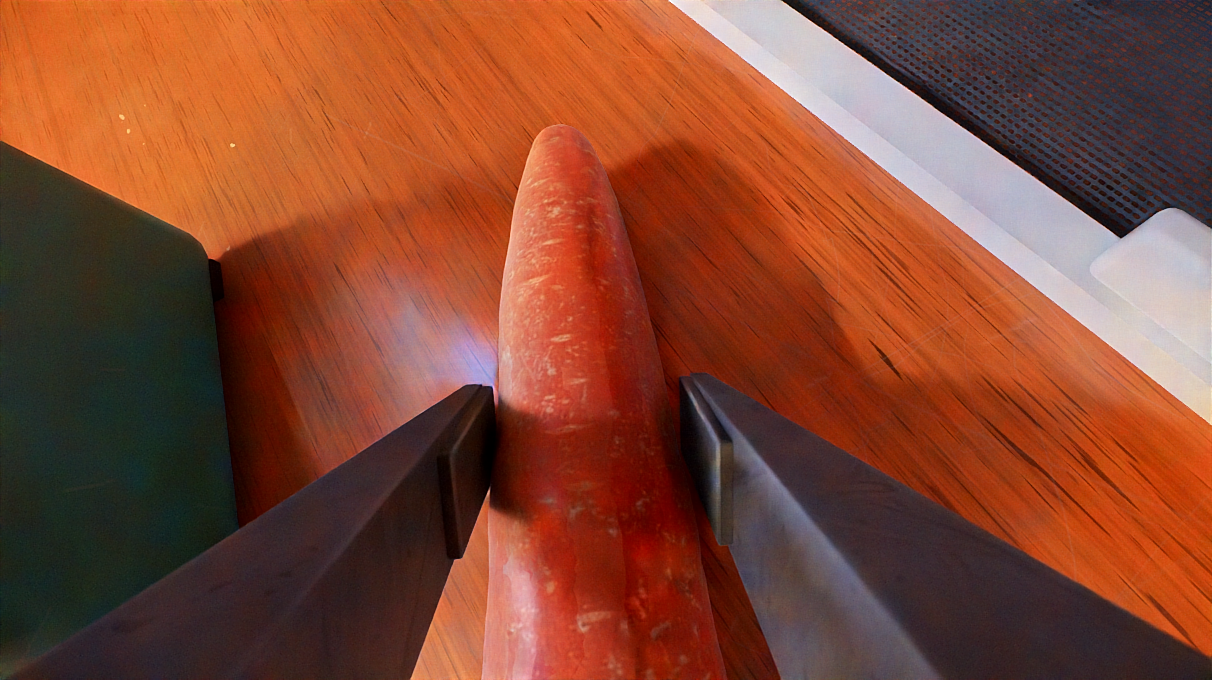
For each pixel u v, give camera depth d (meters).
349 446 0.132
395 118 0.157
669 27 0.142
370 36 0.169
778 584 0.056
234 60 0.182
